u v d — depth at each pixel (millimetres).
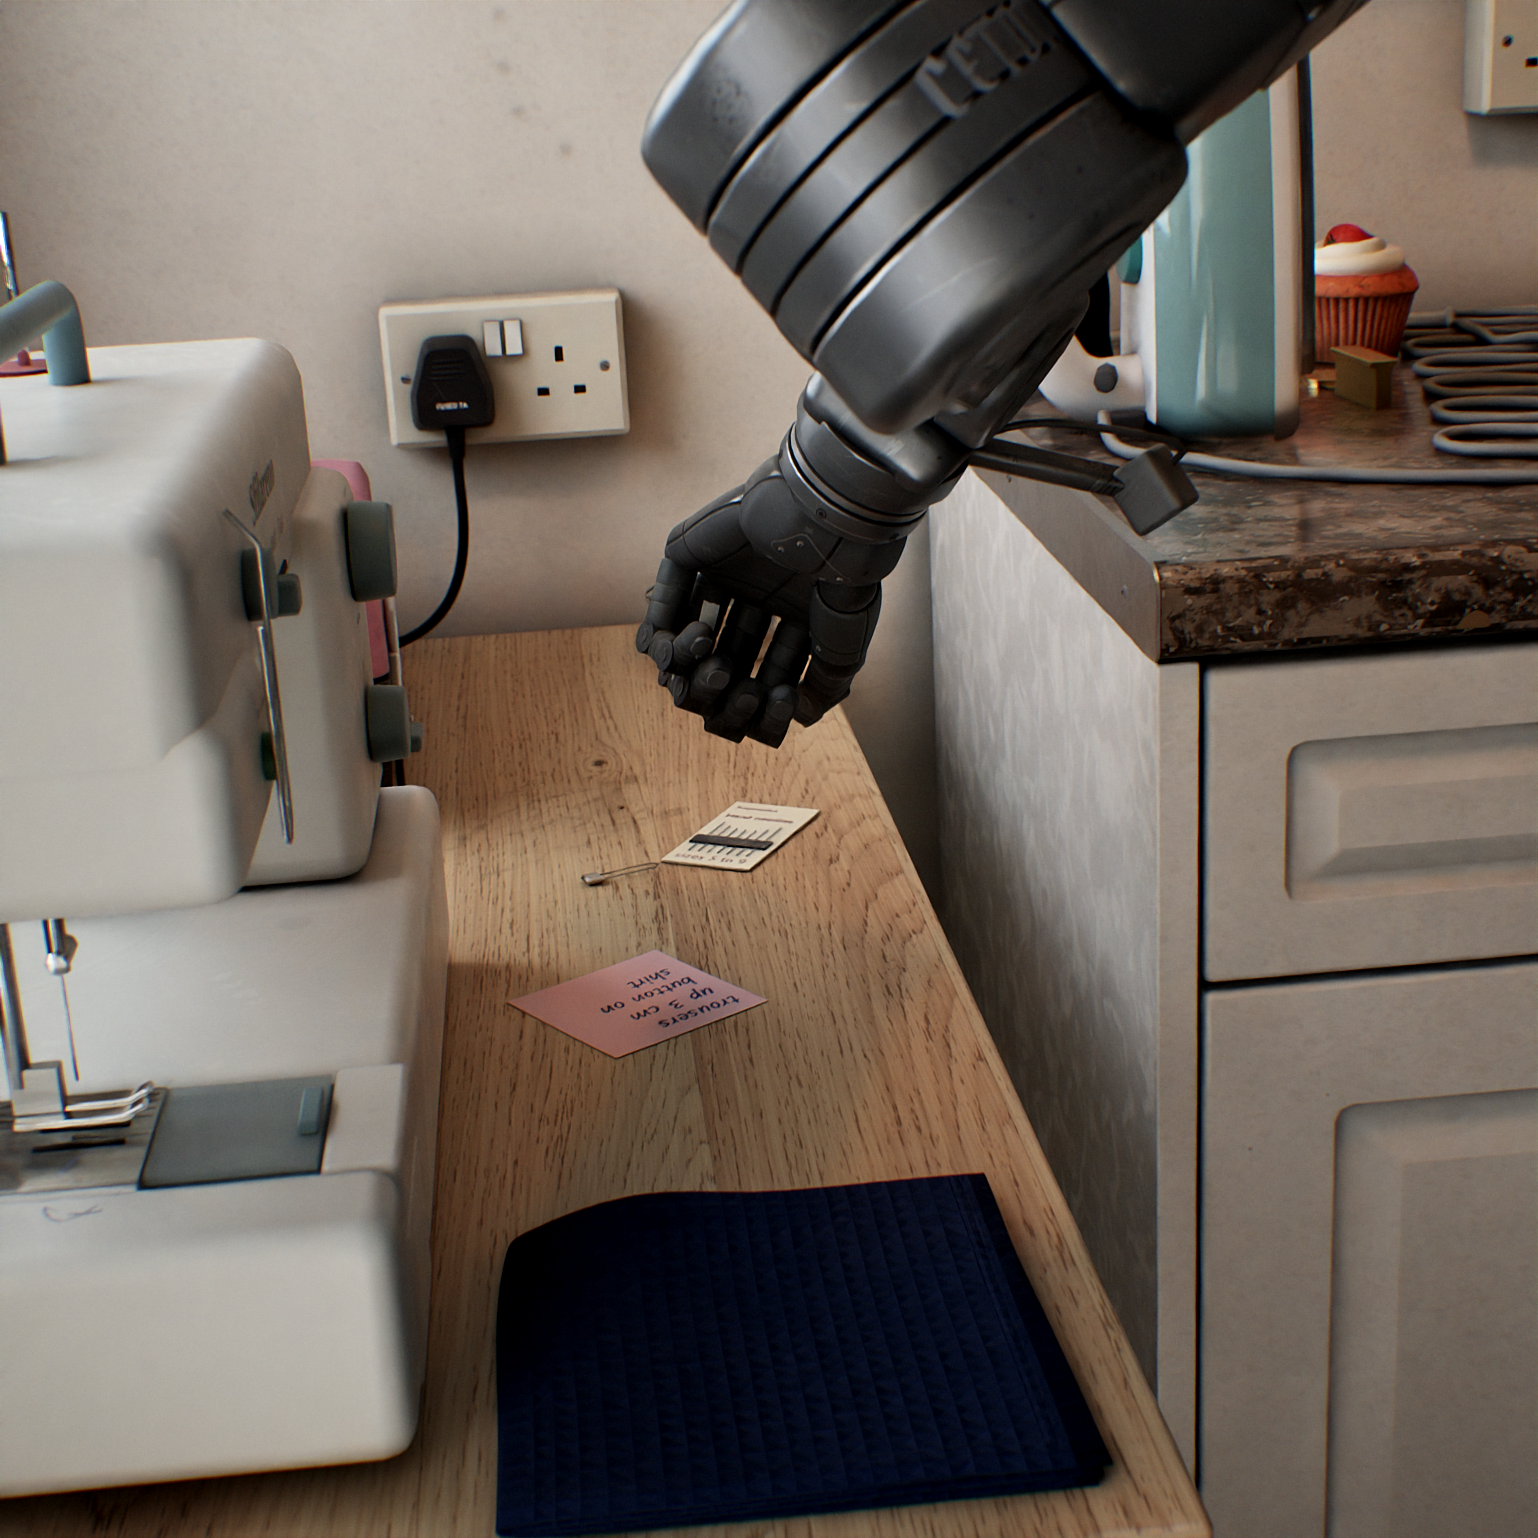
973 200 506
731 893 1097
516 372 1477
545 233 1491
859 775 1246
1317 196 1531
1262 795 1006
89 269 1471
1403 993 1040
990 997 1459
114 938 859
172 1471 663
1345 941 1030
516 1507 654
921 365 521
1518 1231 1083
